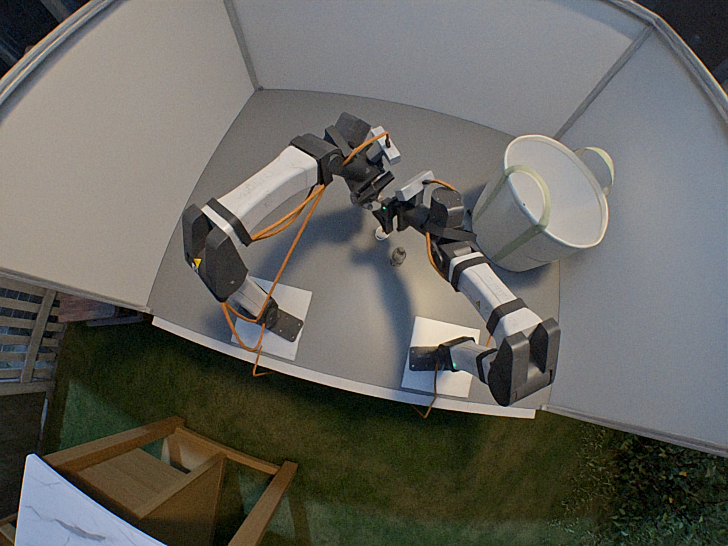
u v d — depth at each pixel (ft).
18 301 3.358
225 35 2.198
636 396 1.275
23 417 3.427
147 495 2.139
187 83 2.041
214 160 2.907
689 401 0.896
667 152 1.233
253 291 1.626
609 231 1.878
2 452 2.874
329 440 4.422
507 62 2.156
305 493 4.113
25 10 1.847
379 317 2.452
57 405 4.159
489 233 2.351
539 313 2.486
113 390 4.408
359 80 2.959
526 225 1.800
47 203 1.134
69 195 1.286
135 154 1.789
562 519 3.846
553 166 2.170
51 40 0.766
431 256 1.611
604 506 3.854
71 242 1.394
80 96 1.108
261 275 2.530
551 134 2.843
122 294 2.040
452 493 4.140
